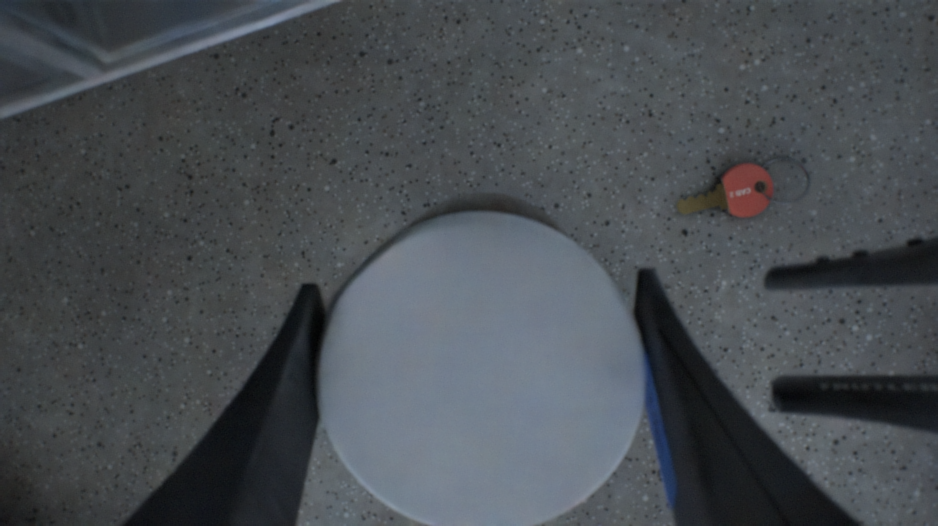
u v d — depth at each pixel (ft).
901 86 1.236
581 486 0.475
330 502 1.326
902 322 1.241
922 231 1.236
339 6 1.313
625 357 0.457
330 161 1.318
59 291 1.363
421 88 1.303
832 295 1.250
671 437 0.401
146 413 1.353
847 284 0.423
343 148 1.316
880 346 1.244
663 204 1.271
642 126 1.272
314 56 1.318
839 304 1.249
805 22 1.247
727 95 1.260
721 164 1.262
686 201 1.255
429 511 0.483
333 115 1.317
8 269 1.371
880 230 1.242
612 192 1.278
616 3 1.273
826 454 1.254
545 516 0.480
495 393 0.465
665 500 1.277
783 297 1.256
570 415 0.466
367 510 1.321
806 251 1.252
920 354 1.239
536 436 0.470
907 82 1.235
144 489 1.355
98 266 1.357
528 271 0.449
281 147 1.325
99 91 1.352
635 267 1.276
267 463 0.379
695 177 1.266
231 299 1.337
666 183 1.270
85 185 1.357
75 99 1.356
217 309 1.339
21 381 1.372
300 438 0.439
